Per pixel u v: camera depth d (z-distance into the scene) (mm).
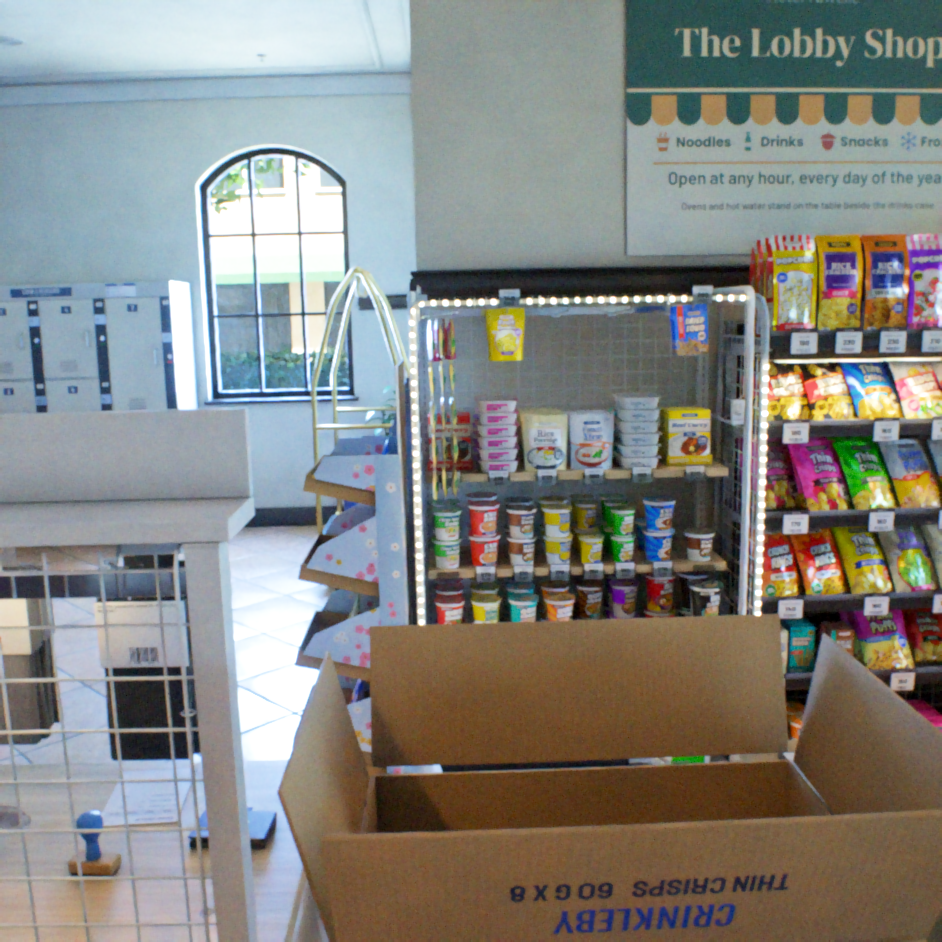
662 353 3144
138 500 887
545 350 3133
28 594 837
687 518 3242
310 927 1124
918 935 591
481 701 852
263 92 6430
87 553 6234
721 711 854
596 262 3088
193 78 6322
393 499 2659
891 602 2817
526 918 563
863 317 2640
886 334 2609
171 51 5678
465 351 3127
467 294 3077
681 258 3093
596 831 521
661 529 2816
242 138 6493
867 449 2884
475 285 3067
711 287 2552
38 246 6578
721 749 849
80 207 6541
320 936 1201
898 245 2615
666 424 2852
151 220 6570
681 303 3118
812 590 2838
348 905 551
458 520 2811
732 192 3054
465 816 847
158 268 6627
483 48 2966
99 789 1281
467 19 2950
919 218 3082
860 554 2883
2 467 878
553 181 3041
